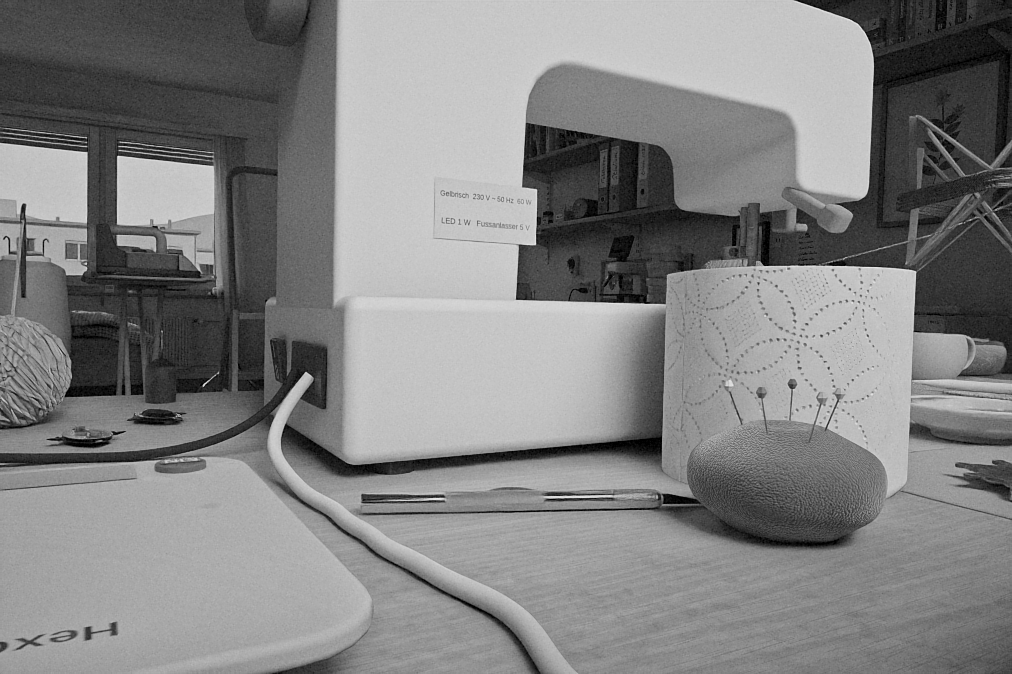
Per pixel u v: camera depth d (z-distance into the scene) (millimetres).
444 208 365
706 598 207
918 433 507
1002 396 607
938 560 244
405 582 213
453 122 366
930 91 2326
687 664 168
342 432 330
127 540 191
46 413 455
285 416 350
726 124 519
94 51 5629
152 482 251
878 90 2501
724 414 324
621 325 400
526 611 181
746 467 252
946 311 1850
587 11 403
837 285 306
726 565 234
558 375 380
